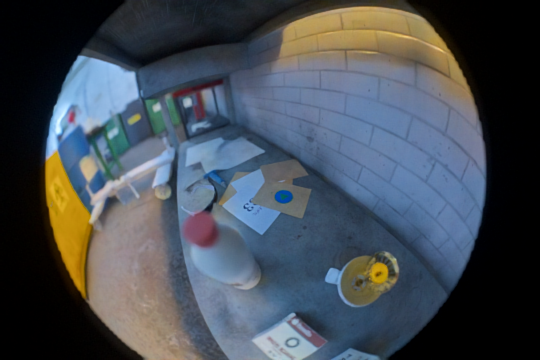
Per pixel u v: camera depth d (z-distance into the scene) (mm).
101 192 591
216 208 454
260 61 639
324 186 487
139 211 695
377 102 267
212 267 134
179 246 519
